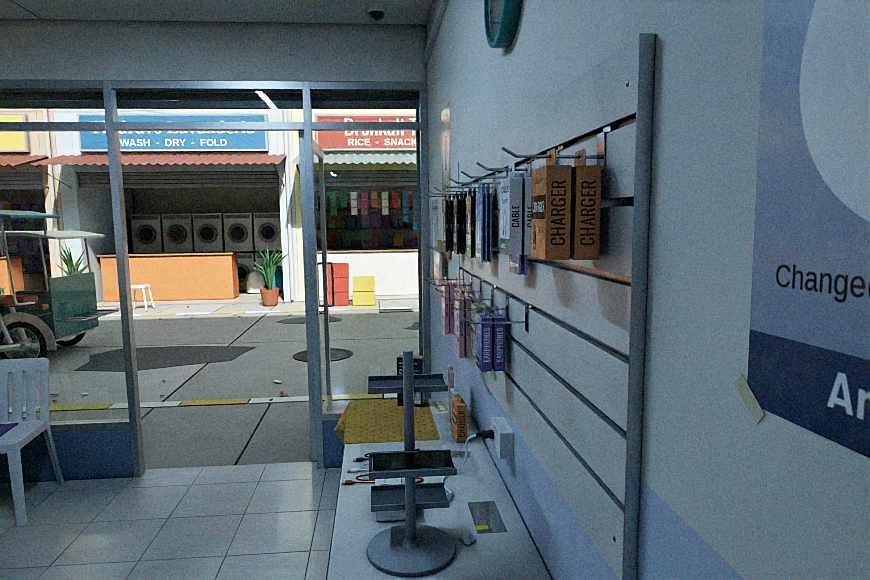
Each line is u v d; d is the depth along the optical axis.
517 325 1.318
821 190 0.436
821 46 0.433
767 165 0.495
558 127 0.993
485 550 1.250
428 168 3.583
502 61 1.490
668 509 0.682
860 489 0.408
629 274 0.728
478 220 1.540
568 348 0.968
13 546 2.901
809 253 0.450
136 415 3.632
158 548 2.866
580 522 0.930
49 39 3.323
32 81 3.343
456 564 1.200
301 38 3.436
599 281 0.827
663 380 0.686
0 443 3.092
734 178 0.542
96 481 3.624
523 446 1.367
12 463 3.089
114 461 3.651
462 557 1.225
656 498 0.711
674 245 0.654
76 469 3.637
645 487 0.740
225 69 3.422
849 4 0.407
